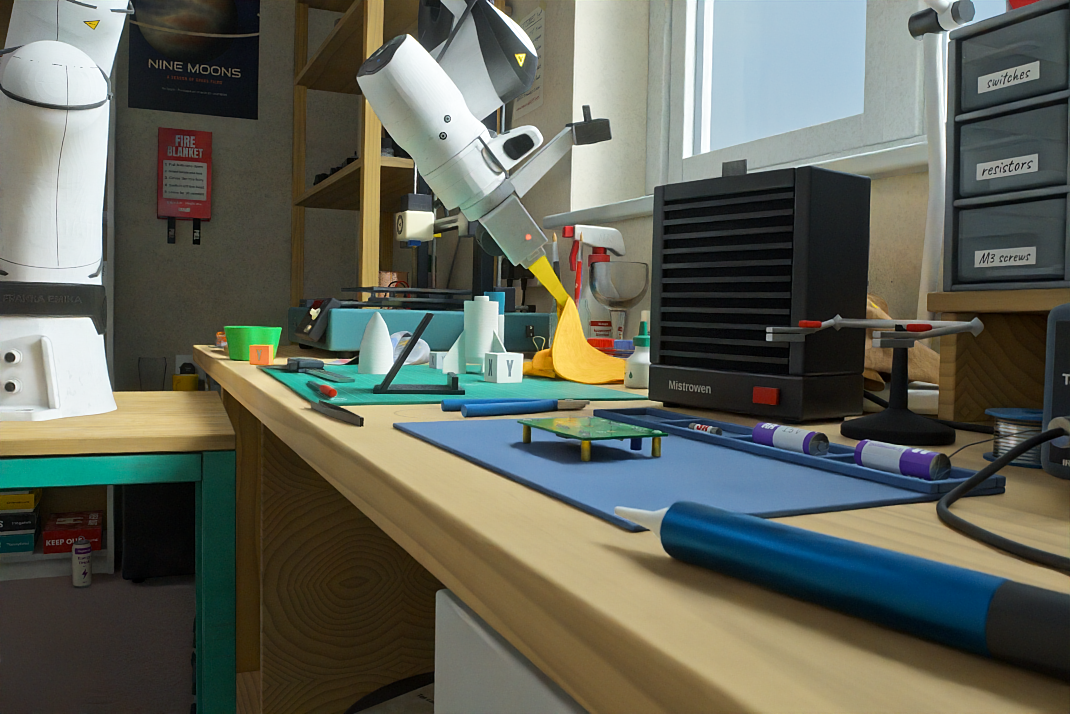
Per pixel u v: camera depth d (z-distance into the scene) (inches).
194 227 119.15
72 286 37.17
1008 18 24.84
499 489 15.49
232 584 33.64
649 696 8.31
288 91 124.87
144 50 116.83
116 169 116.27
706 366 28.32
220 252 122.21
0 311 36.12
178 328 120.45
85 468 31.63
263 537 46.36
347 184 84.63
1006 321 27.74
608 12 68.00
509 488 15.60
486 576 12.07
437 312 54.60
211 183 121.27
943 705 7.11
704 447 20.14
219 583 33.46
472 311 41.16
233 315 123.34
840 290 26.00
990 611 7.85
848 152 50.21
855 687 7.45
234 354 48.79
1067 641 7.31
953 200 26.64
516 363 36.96
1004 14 24.95
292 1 124.45
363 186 72.55
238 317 123.63
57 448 31.21
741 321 27.16
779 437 19.52
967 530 12.74
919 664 7.96
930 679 7.63
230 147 122.05
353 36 83.75
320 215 127.60
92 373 38.10
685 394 28.80
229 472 33.41
